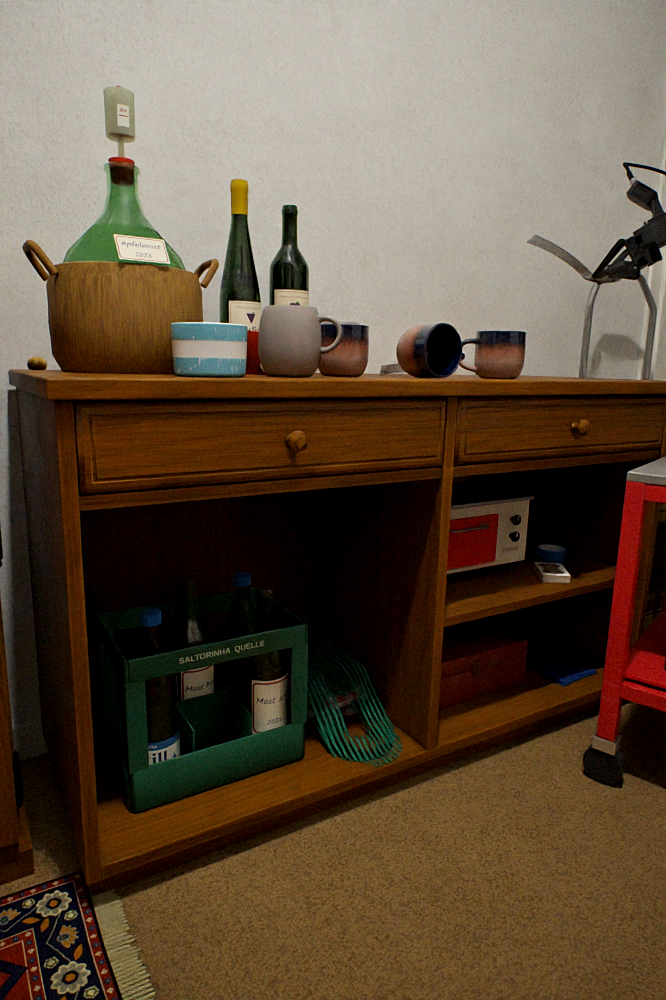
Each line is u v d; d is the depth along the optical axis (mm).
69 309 912
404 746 1174
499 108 1513
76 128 1086
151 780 985
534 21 1517
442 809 1115
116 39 1091
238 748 1054
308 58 1263
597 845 1039
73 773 889
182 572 1306
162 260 920
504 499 1316
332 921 887
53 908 892
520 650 1392
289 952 839
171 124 1159
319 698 1249
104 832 946
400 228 1439
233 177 1233
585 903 926
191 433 826
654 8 1704
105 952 829
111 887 928
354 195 1367
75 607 798
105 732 1104
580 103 1636
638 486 1075
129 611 1124
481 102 1485
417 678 1168
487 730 1235
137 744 963
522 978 811
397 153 1400
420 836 1051
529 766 1241
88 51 1074
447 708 1307
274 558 1407
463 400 1049
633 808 1129
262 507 1369
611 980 811
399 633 1204
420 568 1133
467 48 1439
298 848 1019
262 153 1252
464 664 1312
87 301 900
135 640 1282
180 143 1173
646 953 849
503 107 1519
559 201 1663
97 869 879
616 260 1247
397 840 1041
